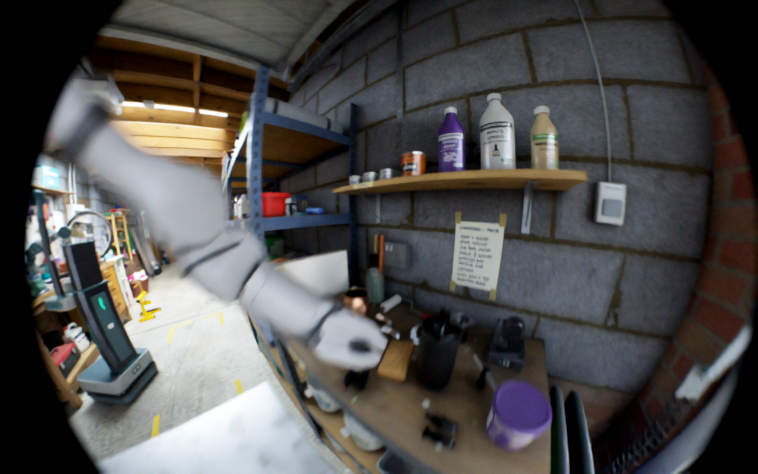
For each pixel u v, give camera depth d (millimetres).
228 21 274
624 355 257
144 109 609
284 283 174
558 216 361
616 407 250
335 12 358
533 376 301
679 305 161
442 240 580
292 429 202
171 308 1612
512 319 353
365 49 607
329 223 701
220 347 1245
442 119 496
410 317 599
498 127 319
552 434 236
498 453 167
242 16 279
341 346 197
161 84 528
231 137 1609
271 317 161
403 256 643
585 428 191
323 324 185
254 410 216
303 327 179
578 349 348
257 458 140
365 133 698
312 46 751
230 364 1093
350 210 779
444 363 278
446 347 269
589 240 318
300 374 687
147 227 72
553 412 280
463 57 396
